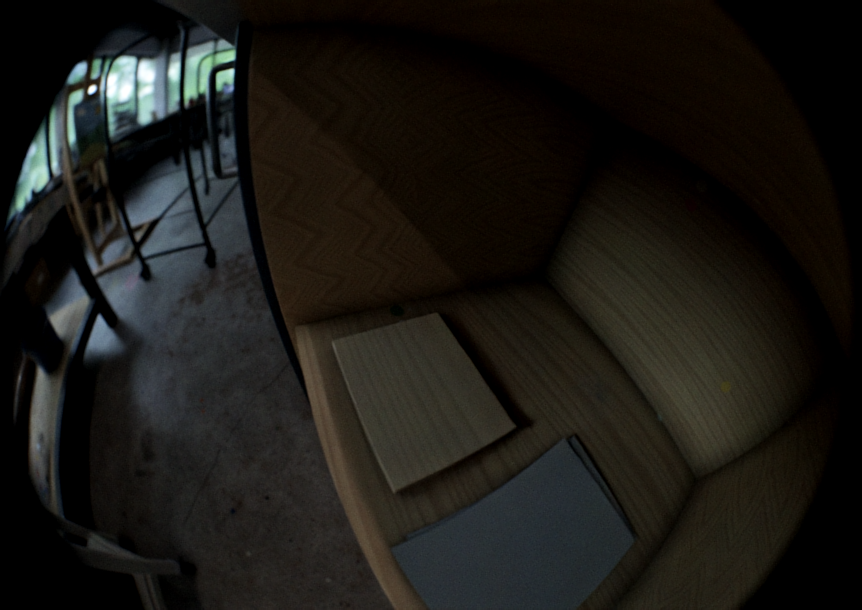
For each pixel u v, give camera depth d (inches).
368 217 11.36
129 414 18.77
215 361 29.26
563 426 12.43
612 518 8.47
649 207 12.06
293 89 5.96
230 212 56.57
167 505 14.29
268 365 31.20
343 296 14.12
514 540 7.94
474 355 14.85
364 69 6.45
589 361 16.07
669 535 7.18
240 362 30.33
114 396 18.84
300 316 13.64
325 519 20.45
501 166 12.20
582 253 17.88
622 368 16.16
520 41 4.58
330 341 13.72
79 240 36.30
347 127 7.96
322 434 10.27
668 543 6.60
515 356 15.31
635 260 14.04
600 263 16.66
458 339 15.46
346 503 8.46
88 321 17.55
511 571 6.92
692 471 10.22
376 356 12.82
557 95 9.69
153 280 35.46
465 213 13.66
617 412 13.43
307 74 5.76
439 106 8.66
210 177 75.22
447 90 8.20
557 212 16.88
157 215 52.38
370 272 13.80
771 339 5.61
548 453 10.96
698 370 10.66
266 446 24.15
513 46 5.26
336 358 13.08
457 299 17.86
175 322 31.17
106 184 27.61
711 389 9.70
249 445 23.56
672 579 3.76
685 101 2.69
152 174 83.11
